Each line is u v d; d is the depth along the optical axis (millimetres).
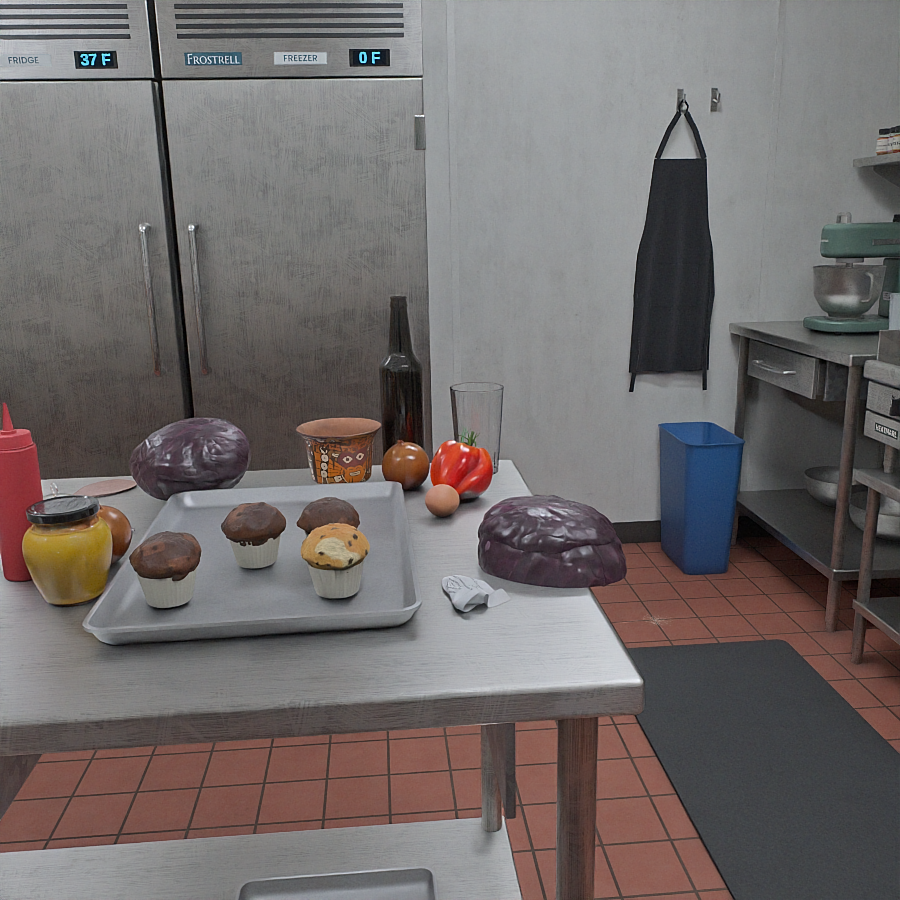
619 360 3452
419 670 786
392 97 2353
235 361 2495
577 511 990
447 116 3169
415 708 751
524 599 930
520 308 3367
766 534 3688
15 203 2341
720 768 2118
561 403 3476
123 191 2356
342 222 2424
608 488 3584
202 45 2302
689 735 2257
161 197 2368
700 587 3192
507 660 800
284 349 2498
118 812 2020
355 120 2360
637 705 768
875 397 2419
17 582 1006
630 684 763
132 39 2285
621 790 2059
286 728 745
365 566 1028
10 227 2355
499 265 3319
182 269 2419
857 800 1991
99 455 2530
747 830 1901
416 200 2425
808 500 3451
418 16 2328
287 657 815
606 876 1788
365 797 2054
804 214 3368
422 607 916
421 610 909
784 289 3436
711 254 3334
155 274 2417
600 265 3352
